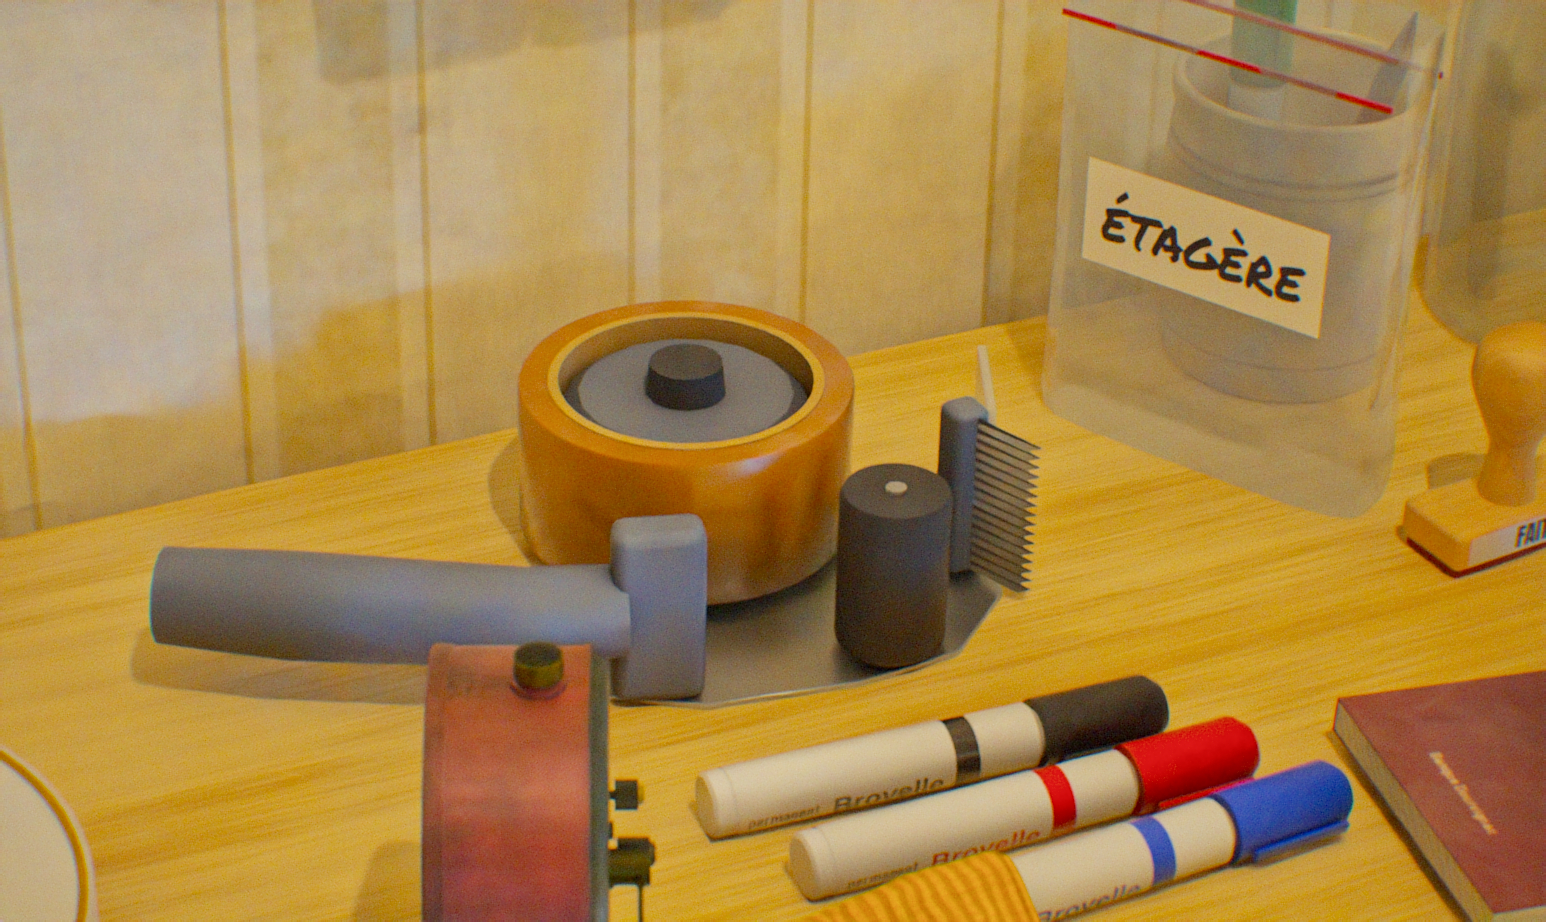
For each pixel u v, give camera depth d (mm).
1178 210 1039
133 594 1006
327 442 1094
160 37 1000
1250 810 897
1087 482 1074
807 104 1113
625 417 1003
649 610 944
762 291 1141
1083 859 878
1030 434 1098
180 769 932
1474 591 1024
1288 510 1062
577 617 936
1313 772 909
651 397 1012
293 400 1081
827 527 1011
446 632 934
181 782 927
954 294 1177
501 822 764
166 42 1002
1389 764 919
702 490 977
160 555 945
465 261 1084
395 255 1072
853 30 1106
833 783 911
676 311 1052
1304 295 1023
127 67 1000
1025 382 1127
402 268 1075
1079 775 909
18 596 1004
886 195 1144
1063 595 1017
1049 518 1055
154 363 1052
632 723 956
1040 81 1149
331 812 917
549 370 1018
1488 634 1003
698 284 1128
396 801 922
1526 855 885
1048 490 1069
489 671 791
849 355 1169
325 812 917
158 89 1008
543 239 1093
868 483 965
